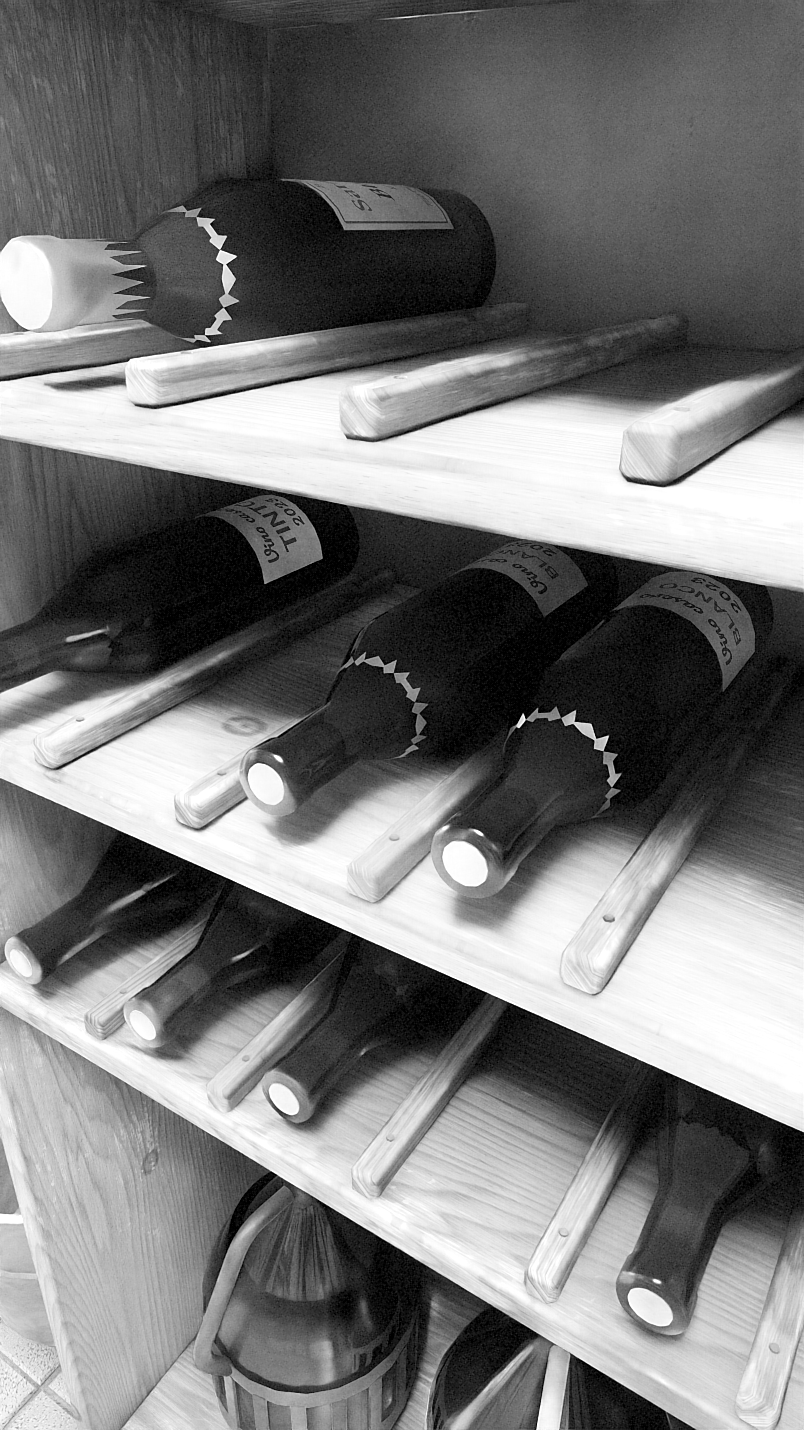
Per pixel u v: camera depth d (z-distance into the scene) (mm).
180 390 349
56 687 553
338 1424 797
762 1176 432
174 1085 529
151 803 448
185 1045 554
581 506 266
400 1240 462
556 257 567
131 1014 518
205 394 362
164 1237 862
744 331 529
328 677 569
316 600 635
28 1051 656
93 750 490
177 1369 927
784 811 449
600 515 264
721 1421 389
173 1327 917
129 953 621
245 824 434
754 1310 425
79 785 464
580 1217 446
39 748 467
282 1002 585
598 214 546
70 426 362
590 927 350
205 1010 578
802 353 382
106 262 358
